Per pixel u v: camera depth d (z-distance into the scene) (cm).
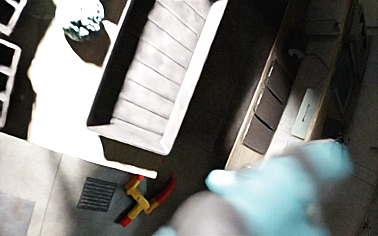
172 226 182.8
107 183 134.3
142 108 54.4
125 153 55.1
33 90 38.6
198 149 176.1
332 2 194.1
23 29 34.6
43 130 41.6
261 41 188.9
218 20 55.0
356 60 123.6
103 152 51.3
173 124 58.3
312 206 152.7
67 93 42.9
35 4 34.7
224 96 177.4
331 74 115.7
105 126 47.8
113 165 53.9
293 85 212.0
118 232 149.7
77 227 128.8
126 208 148.5
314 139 123.1
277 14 193.6
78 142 47.0
